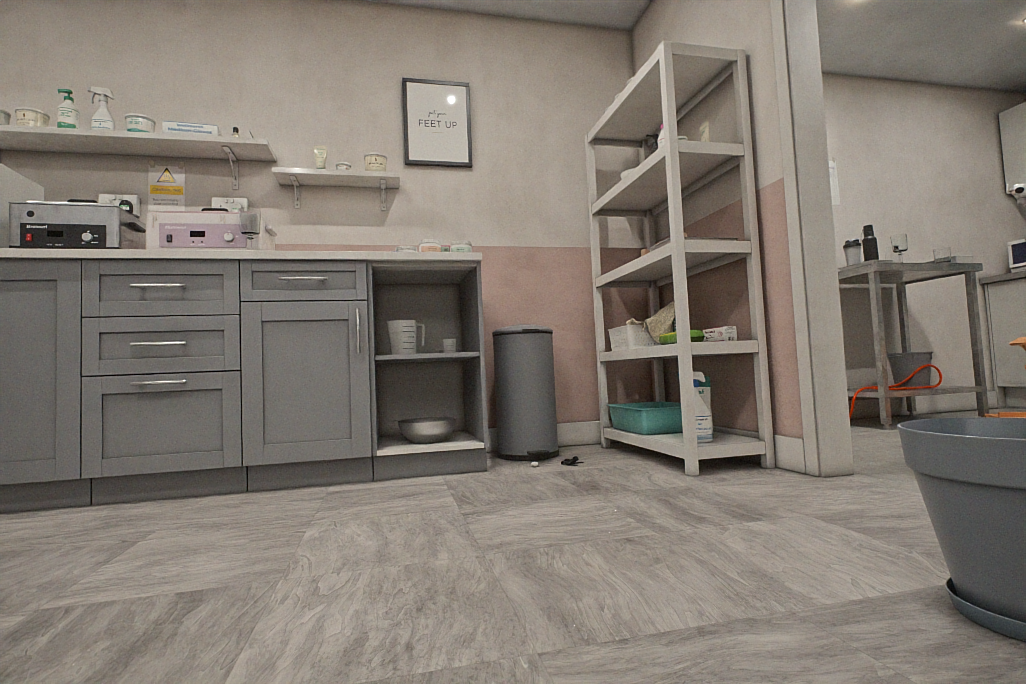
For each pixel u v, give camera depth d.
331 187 2.554
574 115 2.866
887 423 2.812
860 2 2.827
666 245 1.973
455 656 0.736
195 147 2.313
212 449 1.866
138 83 2.396
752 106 2.027
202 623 0.873
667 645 0.741
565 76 2.869
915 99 3.668
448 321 2.603
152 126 2.288
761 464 1.958
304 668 0.722
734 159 2.088
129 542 1.354
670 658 0.707
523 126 2.796
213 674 0.718
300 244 2.504
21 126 2.108
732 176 2.155
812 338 1.772
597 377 2.793
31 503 1.784
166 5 2.444
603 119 2.496
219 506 1.713
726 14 2.161
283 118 2.526
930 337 3.557
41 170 2.287
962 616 0.785
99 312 1.810
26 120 2.149
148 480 1.865
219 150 2.353
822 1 2.806
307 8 2.586
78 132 2.151
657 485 1.737
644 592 0.918
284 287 1.955
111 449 1.797
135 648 0.799
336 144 2.573
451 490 1.799
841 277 3.048
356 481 2.020
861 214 3.498
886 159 3.576
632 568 1.030
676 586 0.937
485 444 2.095
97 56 2.366
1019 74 3.637
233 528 1.443
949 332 3.596
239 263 1.929
